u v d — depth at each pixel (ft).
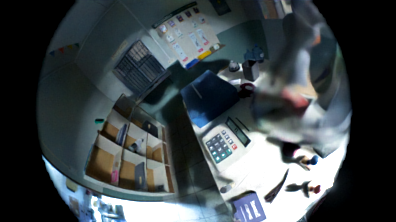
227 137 1.019
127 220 2.557
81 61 2.376
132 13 2.415
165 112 6.576
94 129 2.699
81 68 2.593
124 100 4.970
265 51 4.940
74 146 1.321
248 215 0.385
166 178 3.797
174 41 4.100
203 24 3.871
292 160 0.491
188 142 5.125
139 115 5.937
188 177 3.772
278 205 0.295
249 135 0.812
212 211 2.211
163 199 3.414
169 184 3.702
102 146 2.524
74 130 1.594
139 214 2.959
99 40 2.442
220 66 5.770
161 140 5.686
